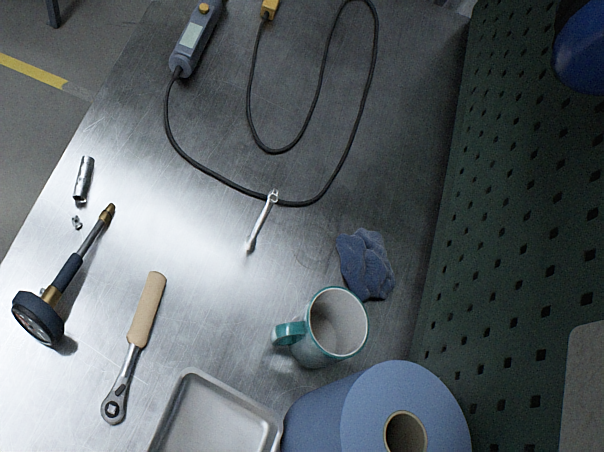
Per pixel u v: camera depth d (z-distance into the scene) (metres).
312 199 0.692
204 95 0.788
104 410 0.602
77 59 2.008
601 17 0.296
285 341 0.600
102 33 2.052
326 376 0.600
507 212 0.467
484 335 0.431
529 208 0.431
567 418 0.301
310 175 0.714
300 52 0.807
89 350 0.646
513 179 0.477
